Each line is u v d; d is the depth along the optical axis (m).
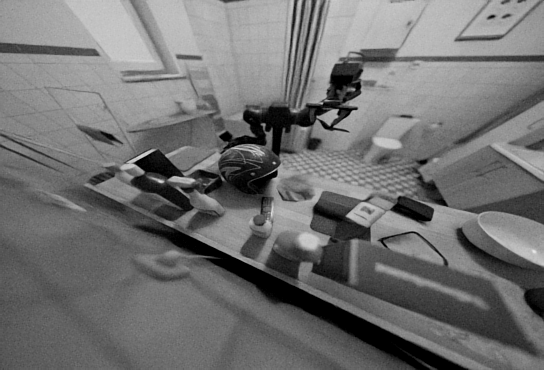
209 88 1.971
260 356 0.129
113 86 1.187
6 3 0.737
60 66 0.942
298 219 0.506
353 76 0.341
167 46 1.379
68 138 1.108
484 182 1.068
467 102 1.580
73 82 1.013
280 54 1.845
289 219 0.506
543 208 0.869
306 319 0.297
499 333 0.155
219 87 2.106
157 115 1.569
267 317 0.220
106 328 0.092
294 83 1.447
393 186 1.822
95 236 0.238
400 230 0.475
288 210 0.537
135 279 0.163
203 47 1.658
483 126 1.622
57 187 0.577
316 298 0.706
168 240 0.497
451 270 0.202
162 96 1.527
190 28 1.471
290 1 1.021
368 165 2.205
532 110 1.110
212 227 0.478
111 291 0.127
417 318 0.309
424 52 1.407
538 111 1.073
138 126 1.304
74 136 1.129
